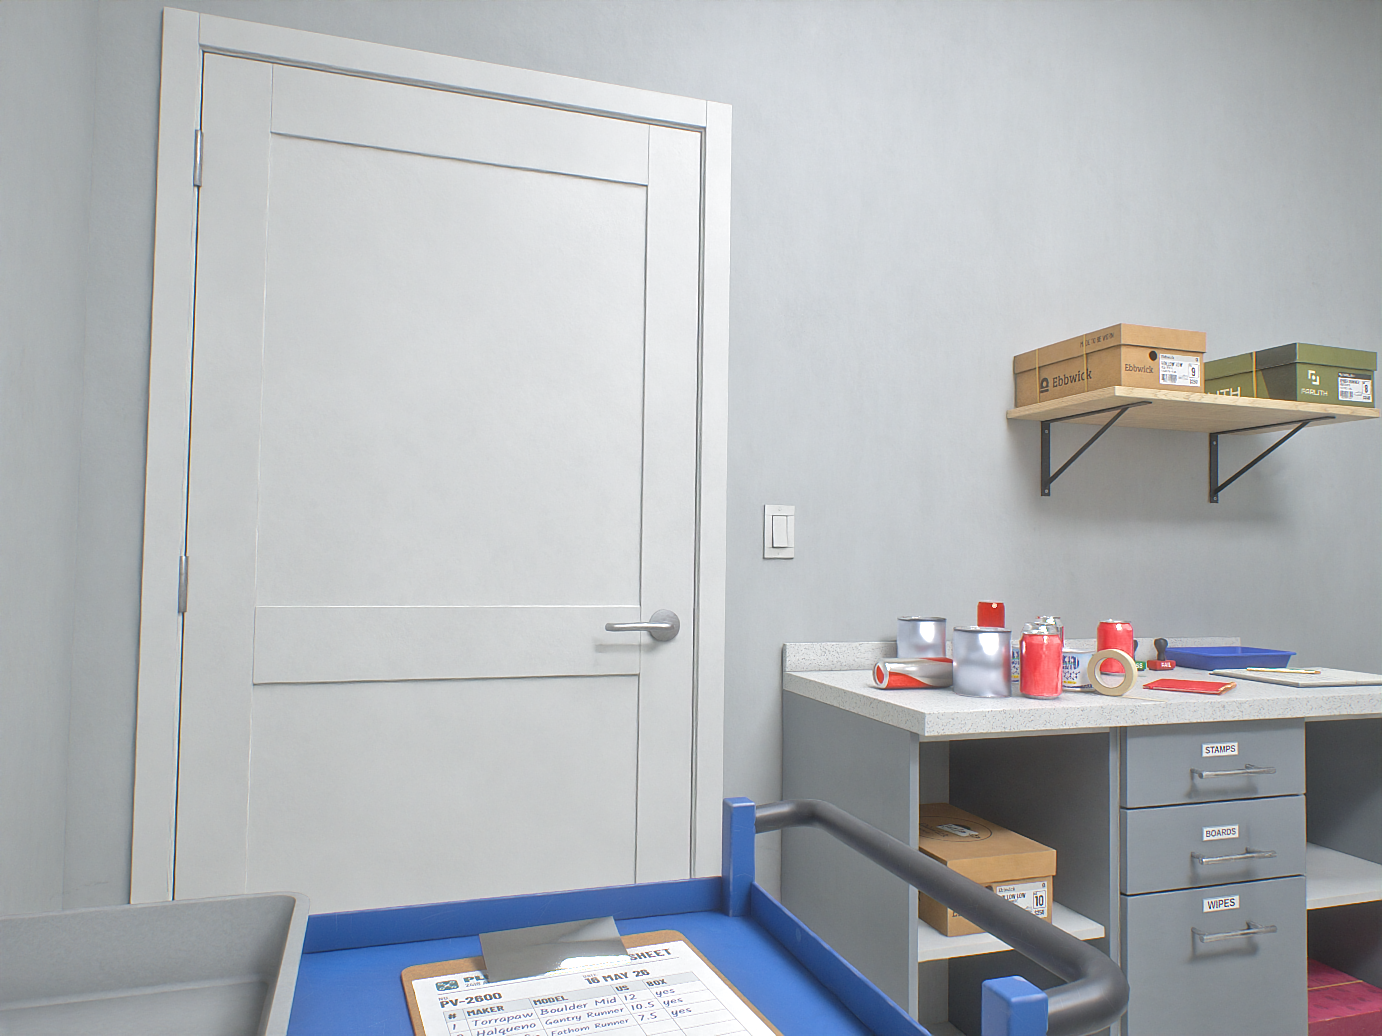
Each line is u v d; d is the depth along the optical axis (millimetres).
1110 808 1681
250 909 714
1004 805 1960
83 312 1656
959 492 2213
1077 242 2341
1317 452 2567
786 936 782
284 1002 550
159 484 1686
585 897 831
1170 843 1695
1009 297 2274
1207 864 1667
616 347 1975
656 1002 679
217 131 1745
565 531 1929
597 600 1945
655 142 2008
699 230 2041
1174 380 1982
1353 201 2640
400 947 775
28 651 1437
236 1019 644
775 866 2040
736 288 2055
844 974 686
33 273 1414
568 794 1914
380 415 1825
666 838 1966
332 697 1782
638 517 1978
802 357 2099
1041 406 2138
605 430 1962
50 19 1456
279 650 1749
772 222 2087
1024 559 2263
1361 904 2100
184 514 1706
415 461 1843
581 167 1956
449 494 1860
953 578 2200
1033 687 1679
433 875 1828
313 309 1794
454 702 1851
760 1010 676
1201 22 2489
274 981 696
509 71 1904
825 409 2112
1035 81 2318
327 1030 639
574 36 1961
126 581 1675
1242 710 1724
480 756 1863
